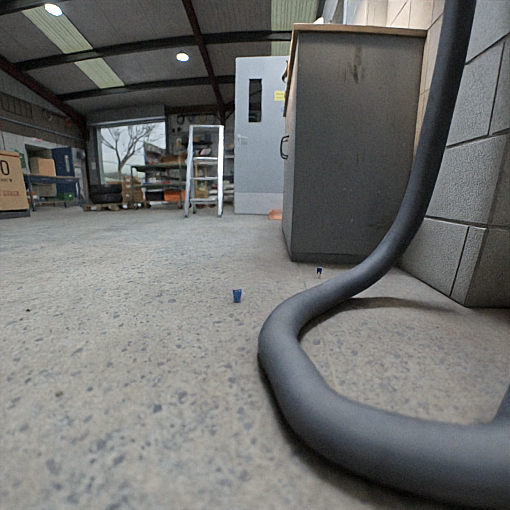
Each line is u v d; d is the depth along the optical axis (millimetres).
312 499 170
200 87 6669
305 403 214
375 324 462
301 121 775
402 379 306
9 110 5285
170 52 5268
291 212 905
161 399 273
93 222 2226
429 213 681
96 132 7980
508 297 503
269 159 2833
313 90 740
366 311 520
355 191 827
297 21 4379
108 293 579
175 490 174
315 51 701
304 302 441
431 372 316
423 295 604
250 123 2730
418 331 429
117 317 465
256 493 175
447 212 598
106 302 528
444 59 426
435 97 451
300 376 245
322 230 880
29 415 226
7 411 227
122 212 3615
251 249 1119
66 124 7165
